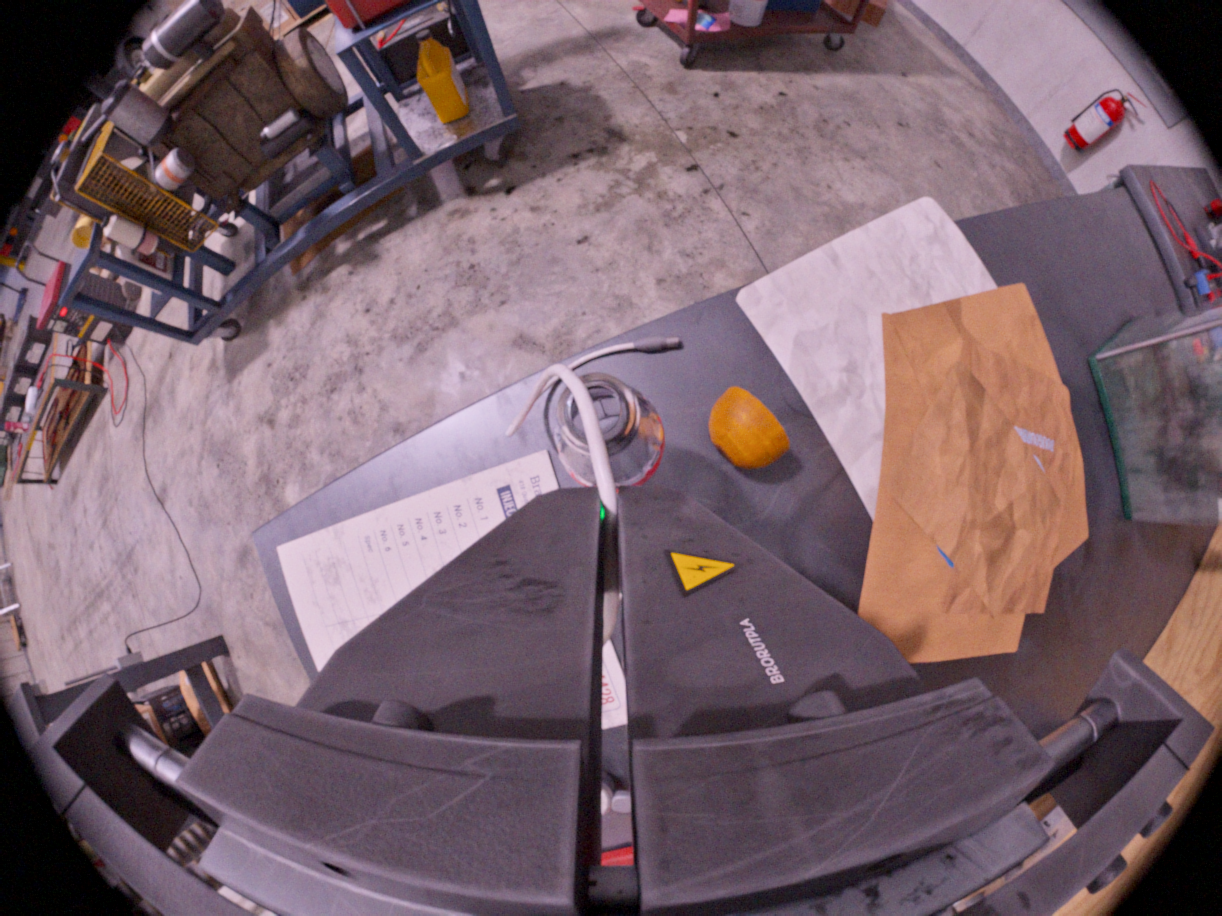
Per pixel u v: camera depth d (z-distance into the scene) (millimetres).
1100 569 264
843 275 283
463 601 54
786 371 282
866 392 277
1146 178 273
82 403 1170
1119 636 257
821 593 54
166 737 941
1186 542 252
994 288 278
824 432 280
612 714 275
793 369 281
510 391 289
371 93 703
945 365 272
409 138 921
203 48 335
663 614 52
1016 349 269
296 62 578
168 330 924
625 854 261
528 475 284
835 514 279
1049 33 600
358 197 1036
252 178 842
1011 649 265
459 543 284
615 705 276
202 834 374
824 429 280
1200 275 234
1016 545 262
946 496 267
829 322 283
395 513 286
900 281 282
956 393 268
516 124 1063
